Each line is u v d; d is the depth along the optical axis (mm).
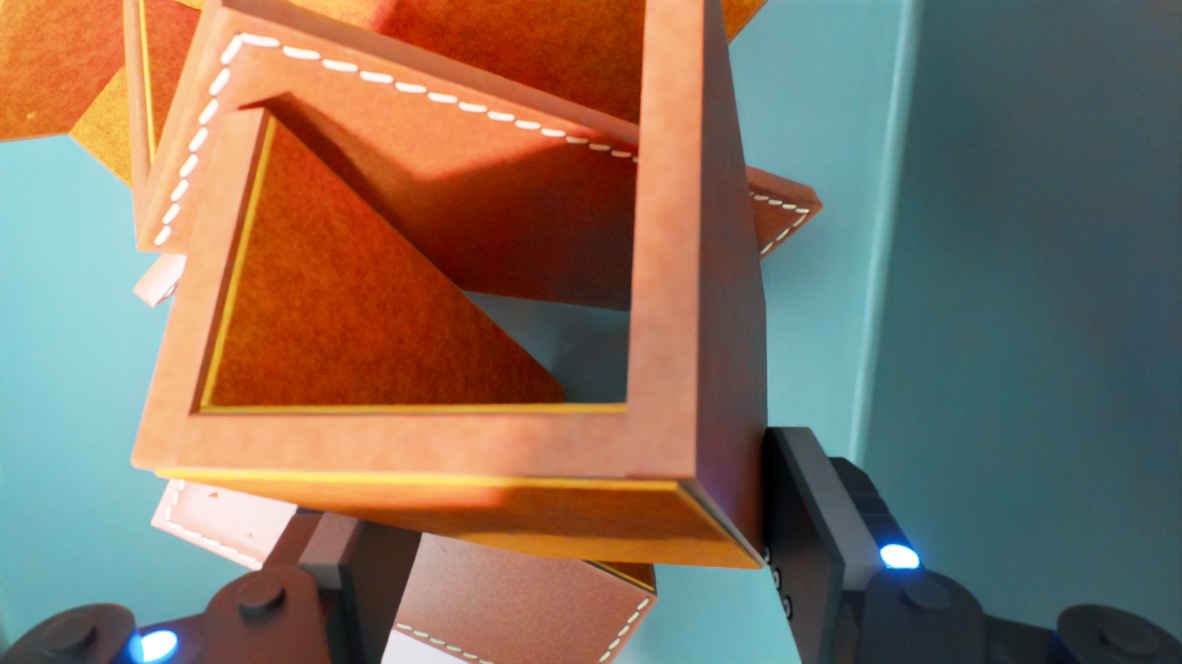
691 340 55
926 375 172
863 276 194
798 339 200
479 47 138
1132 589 111
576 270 129
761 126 182
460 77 88
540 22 138
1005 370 142
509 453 56
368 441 60
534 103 95
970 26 151
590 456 54
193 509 158
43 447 209
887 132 182
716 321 66
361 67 81
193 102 78
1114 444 114
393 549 112
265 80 78
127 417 206
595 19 141
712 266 64
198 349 69
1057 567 128
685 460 52
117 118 174
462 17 131
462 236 111
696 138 61
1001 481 144
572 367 202
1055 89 126
